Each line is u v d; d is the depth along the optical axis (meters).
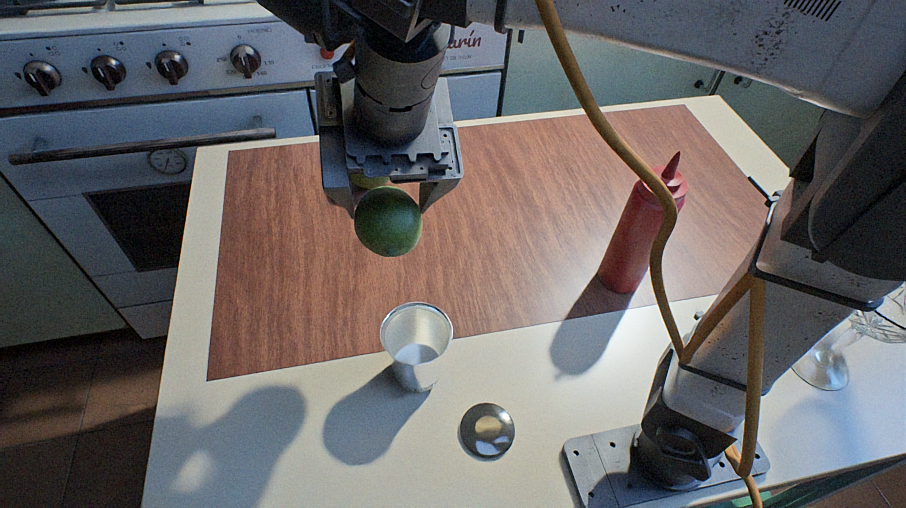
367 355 0.583
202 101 0.844
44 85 0.748
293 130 0.924
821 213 0.223
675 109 0.918
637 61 0.994
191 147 0.904
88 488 1.122
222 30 0.769
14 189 0.907
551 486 0.499
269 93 0.863
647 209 0.538
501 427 0.527
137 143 0.823
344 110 0.396
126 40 0.750
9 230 0.970
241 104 0.863
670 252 0.698
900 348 0.614
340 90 0.407
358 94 0.354
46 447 1.175
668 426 0.412
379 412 0.540
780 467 0.518
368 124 0.374
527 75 0.962
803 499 0.837
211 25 0.761
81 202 0.941
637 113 0.906
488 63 0.912
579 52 0.949
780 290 0.284
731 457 0.375
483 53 0.895
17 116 0.799
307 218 0.714
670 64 1.017
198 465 0.499
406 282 0.649
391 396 0.552
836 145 0.233
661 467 0.474
